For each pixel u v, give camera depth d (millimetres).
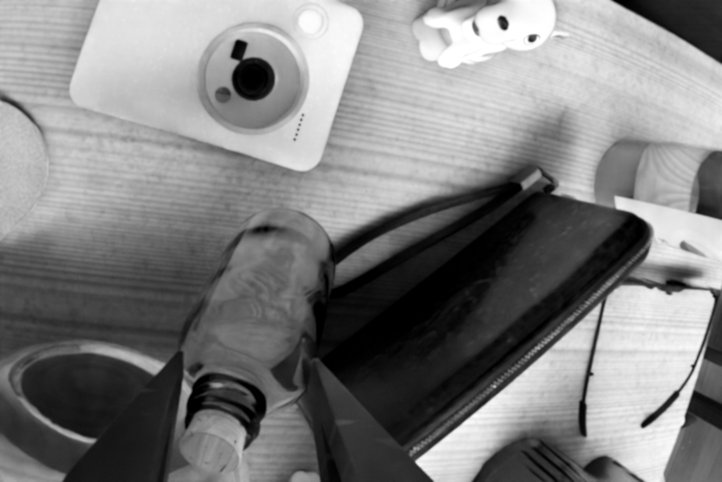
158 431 133
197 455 143
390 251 342
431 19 274
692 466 1388
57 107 270
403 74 324
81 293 292
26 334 286
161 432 133
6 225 266
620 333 415
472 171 349
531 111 354
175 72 252
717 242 283
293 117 268
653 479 472
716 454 1429
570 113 363
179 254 305
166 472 147
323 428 158
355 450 139
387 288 346
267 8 259
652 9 468
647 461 462
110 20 240
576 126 367
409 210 341
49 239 281
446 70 331
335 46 274
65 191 280
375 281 343
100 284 294
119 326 302
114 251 294
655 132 391
